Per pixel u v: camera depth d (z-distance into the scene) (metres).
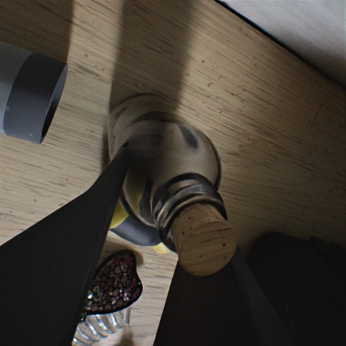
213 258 0.066
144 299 0.194
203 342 0.064
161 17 0.145
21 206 0.153
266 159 0.189
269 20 0.146
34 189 0.152
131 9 0.140
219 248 0.065
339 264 0.183
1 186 0.147
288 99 0.180
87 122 0.150
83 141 0.152
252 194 0.194
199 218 0.064
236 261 0.071
